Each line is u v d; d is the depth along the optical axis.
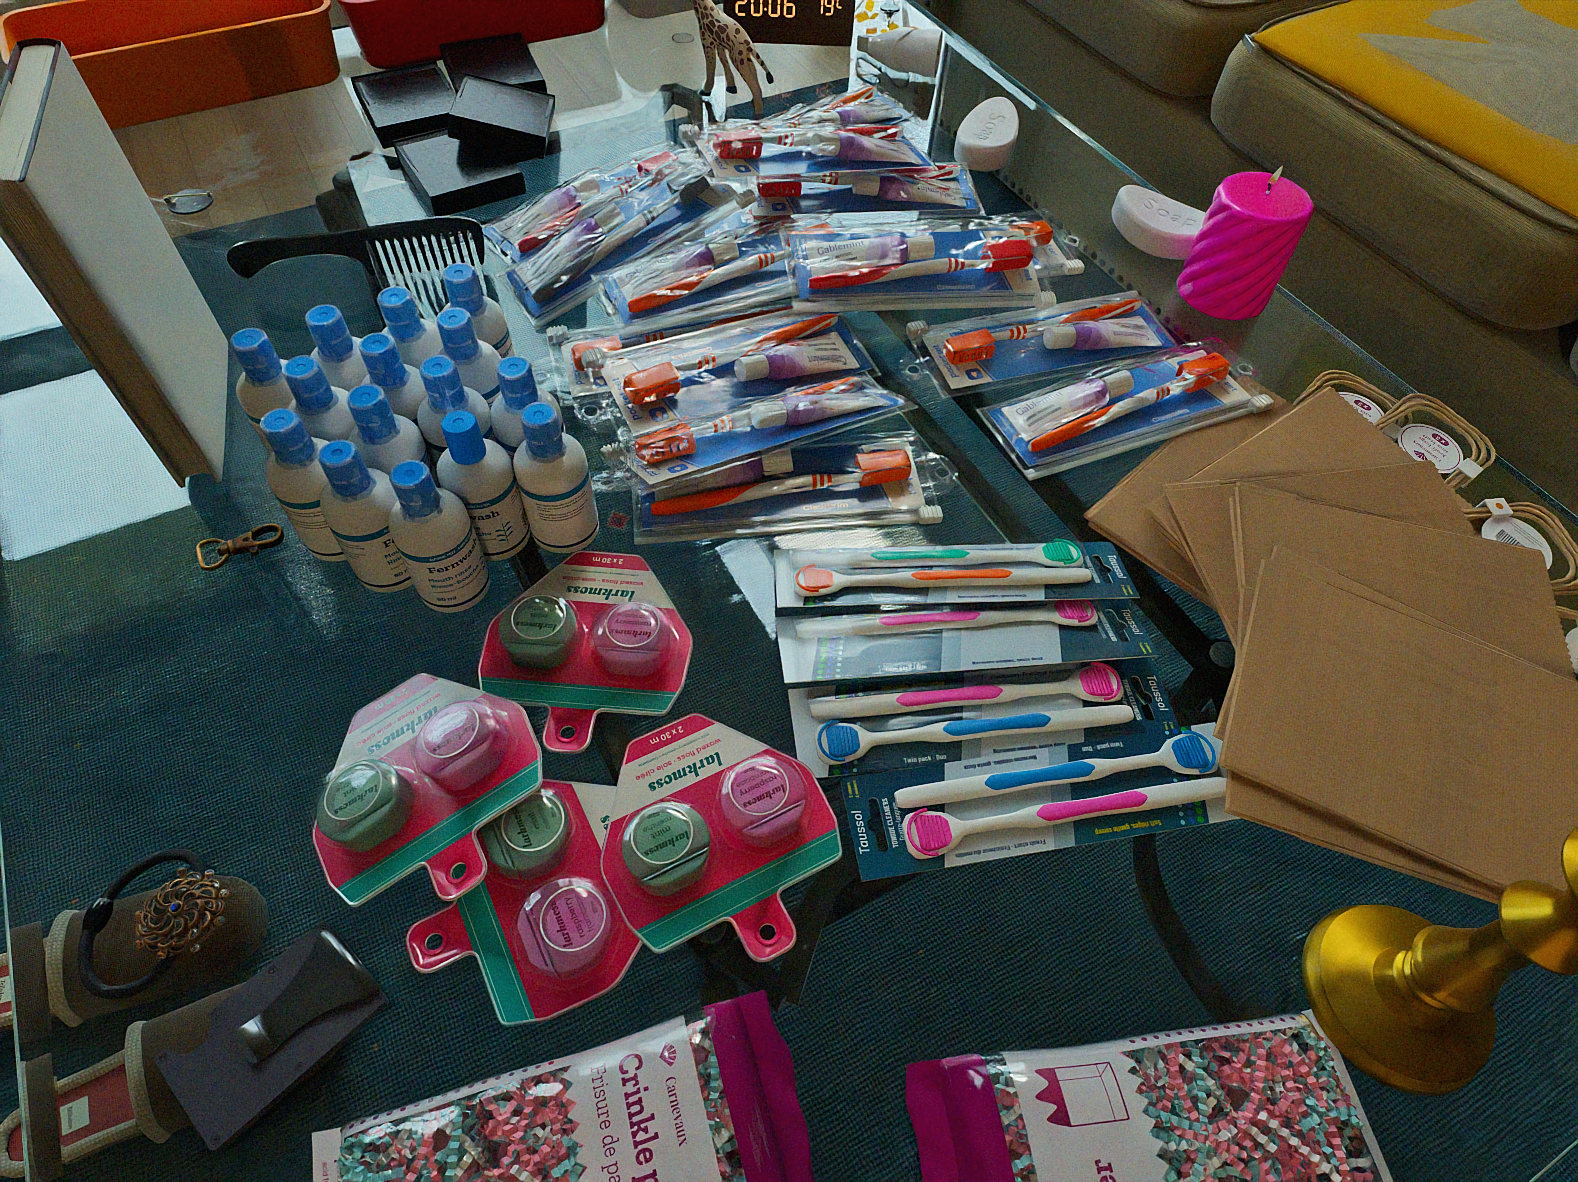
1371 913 0.487
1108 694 0.565
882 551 0.613
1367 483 0.653
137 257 0.584
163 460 0.616
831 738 0.540
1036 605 0.606
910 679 0.572
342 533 0.548
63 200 0.503
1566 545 0.646
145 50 0.838
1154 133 1.292
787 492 0.646
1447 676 0.565
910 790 0.522
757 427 0.641
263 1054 0.436
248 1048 0.437
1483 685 0.564
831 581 0.591
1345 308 1.141
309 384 0.562
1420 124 0.996
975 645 0.577
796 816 0.517
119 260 0.556
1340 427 0.687
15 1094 0.798
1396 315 1.089
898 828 0.517
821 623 0.580
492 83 0.895
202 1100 0.426
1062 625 0.592
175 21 0.921
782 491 0.643
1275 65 1.093
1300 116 1.076
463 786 0.500
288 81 0.919
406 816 0.497
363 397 0.550
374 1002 0.452
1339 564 0.607
